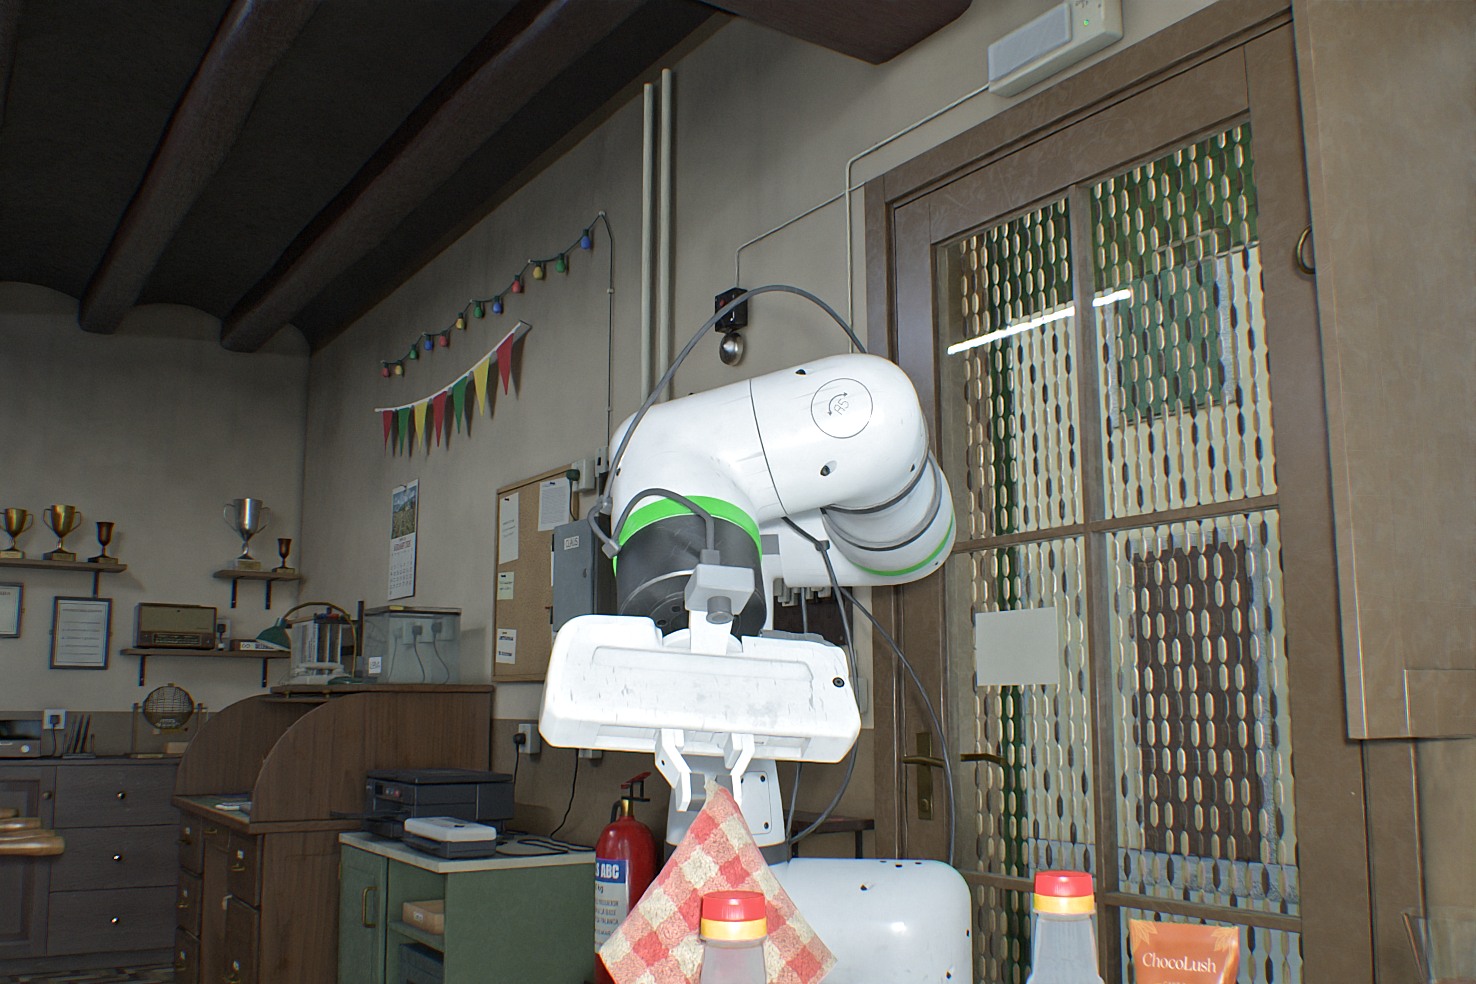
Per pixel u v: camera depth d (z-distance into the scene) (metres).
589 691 0.802
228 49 3.386
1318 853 1.772
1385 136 1.457
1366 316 1.386
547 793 3.824
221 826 4.185
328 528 5.996
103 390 5.993
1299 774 1.808
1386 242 1.430
